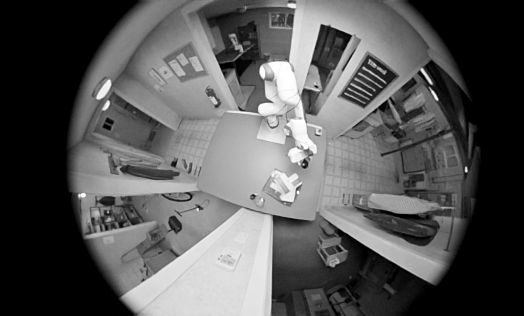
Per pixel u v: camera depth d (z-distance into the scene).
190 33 0.289
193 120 2.101
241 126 1.080
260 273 0.218
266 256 0.325
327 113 1.266
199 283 0.105
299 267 1.253
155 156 1.548
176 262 0.125
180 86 0.983
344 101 0.940
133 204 1.365
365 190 1.621
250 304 0.088
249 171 0.953
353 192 1.626
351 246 1.302
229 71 1.300
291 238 1.448
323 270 1.185
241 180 0.931
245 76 2.512
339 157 1.817
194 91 1.152
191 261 0.164
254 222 0.701
